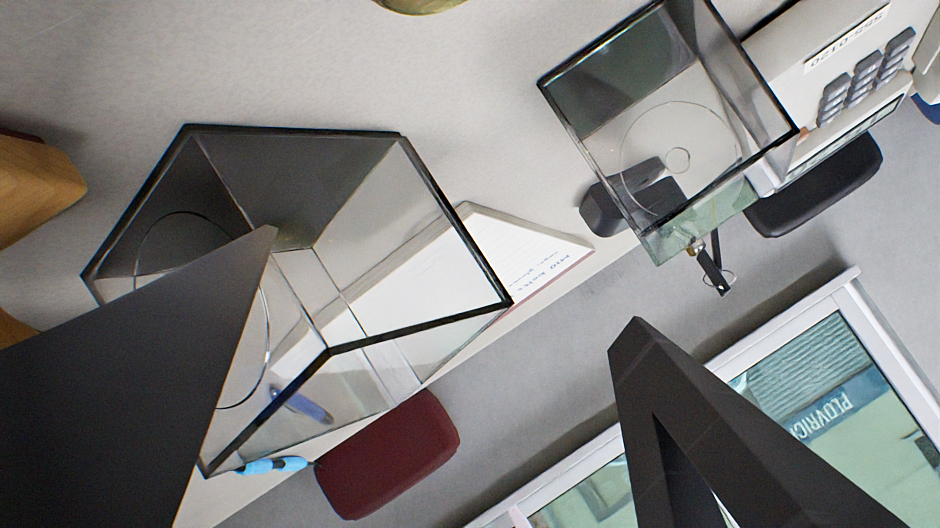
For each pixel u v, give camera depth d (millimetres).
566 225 501
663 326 2282
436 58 255
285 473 663
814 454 112
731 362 2314
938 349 2221
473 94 289
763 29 387
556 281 620
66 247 235
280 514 2316
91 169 212
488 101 300
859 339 2321
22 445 56
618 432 2156
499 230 410
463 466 2289
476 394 2305
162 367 69
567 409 2282
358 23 219
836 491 105
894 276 2247
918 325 2230
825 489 104
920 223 2254
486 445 2290
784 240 2278
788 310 2150
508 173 371
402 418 2158
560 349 2298
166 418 64
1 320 180
